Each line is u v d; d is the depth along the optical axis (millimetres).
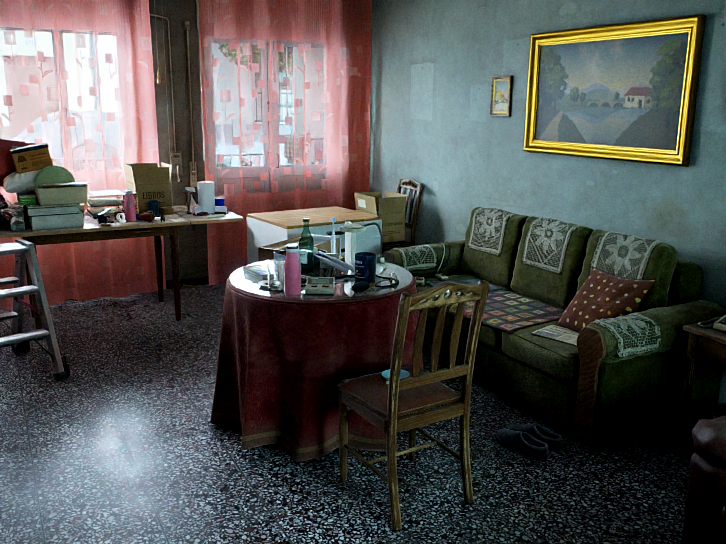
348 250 3669
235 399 3429
